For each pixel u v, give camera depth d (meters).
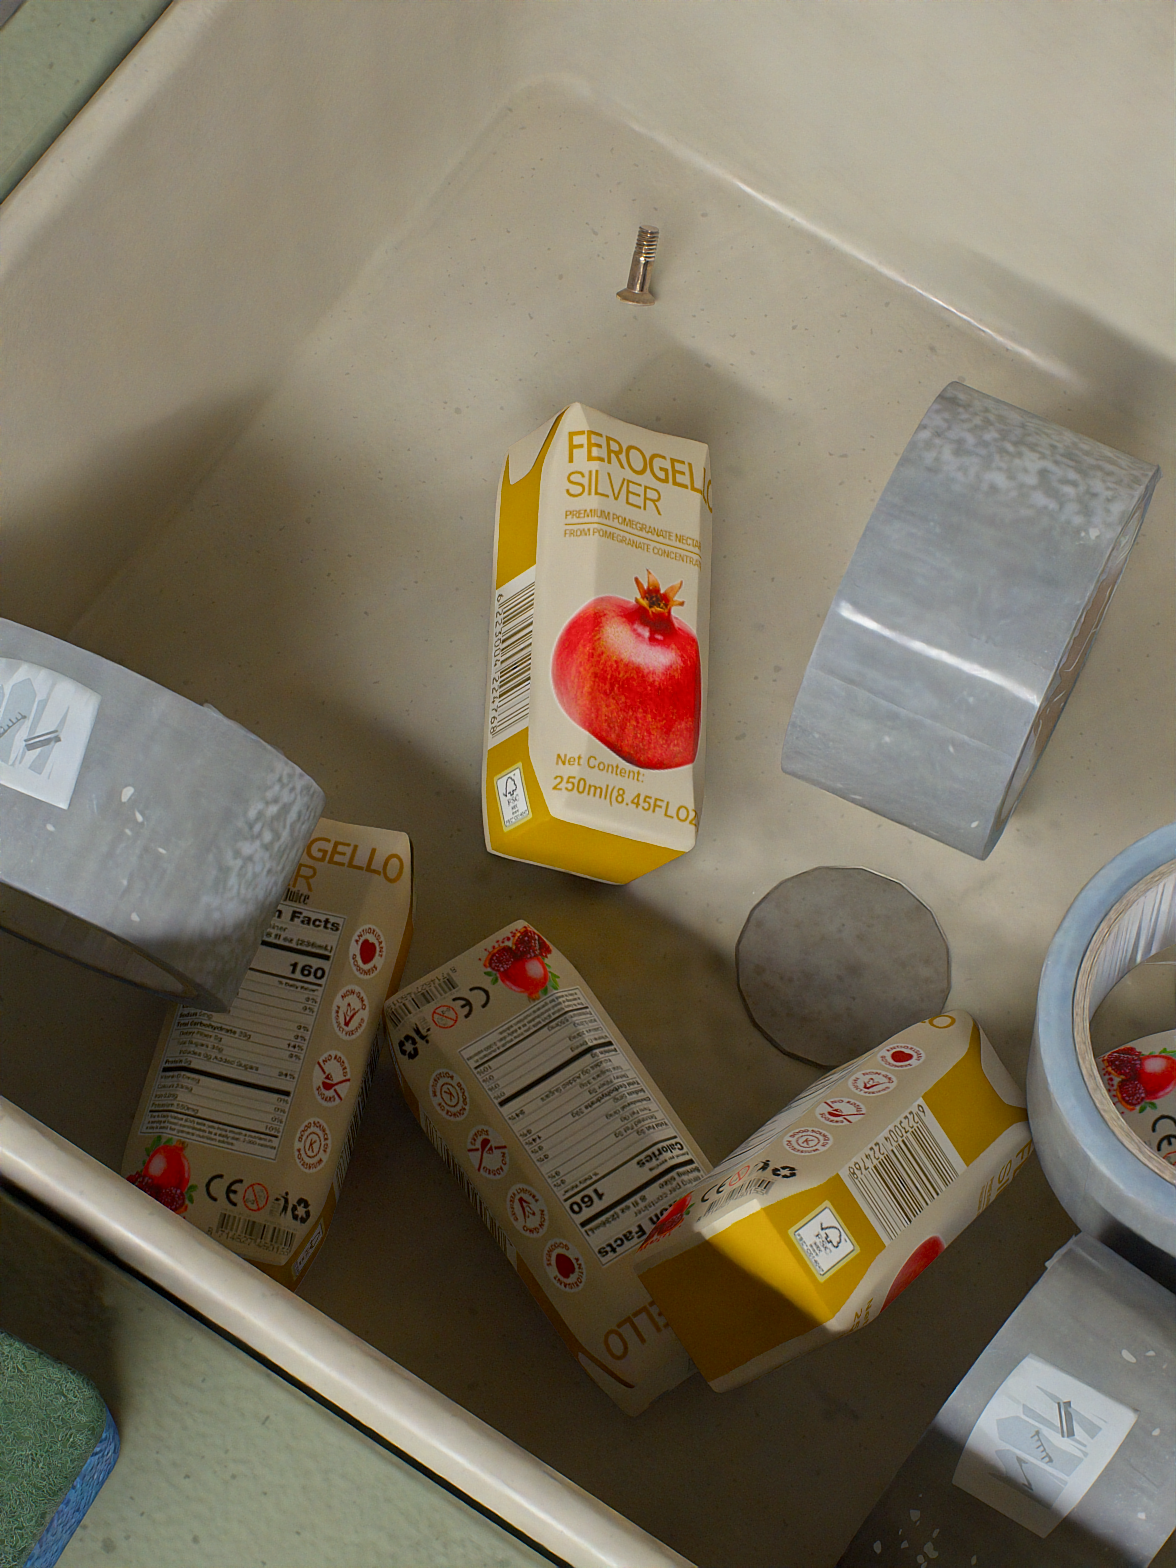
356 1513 0.705
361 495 0.966
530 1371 0.884
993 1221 0.898
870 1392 0.883
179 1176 0.858
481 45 0.971
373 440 0.972
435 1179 0.900
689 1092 0.909
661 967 0.920
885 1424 0.880
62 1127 0.904
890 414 0.976
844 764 0.876
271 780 0.824
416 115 0.958
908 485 0.857
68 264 0.823
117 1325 0.717
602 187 0.999
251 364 0.953
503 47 0.985
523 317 0.985
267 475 0.968
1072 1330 0.790
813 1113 0.828
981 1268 0.894
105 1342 0.716
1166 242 0.904
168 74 0.818
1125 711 0.946
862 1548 0.789
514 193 0.998
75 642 0.948
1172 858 0.838
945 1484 0.779
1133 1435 0.779
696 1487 0.874
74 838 0.801
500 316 0.985
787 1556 0.869
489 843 0.905
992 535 0.852
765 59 0.945
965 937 0.924
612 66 0.993
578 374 0.979
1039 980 0.920
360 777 0.938
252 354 0.950
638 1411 0.871
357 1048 0.875
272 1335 0.716
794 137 0.968
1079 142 0.892
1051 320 0.966
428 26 0.931
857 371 0.980
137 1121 0.869
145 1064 0.910
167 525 0.960
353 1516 0.705
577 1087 0.866
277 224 0.916
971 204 0.943
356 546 0.961
